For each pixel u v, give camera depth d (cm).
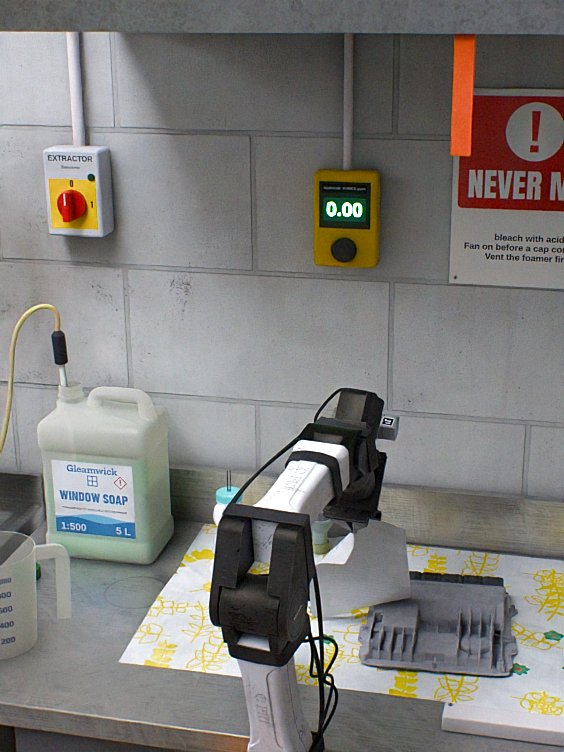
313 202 193.9
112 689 167.0
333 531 209.7
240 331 204.0
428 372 198.5
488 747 154.0
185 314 205.3
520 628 180.5
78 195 195.7
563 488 199.5
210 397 209.2
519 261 188.8
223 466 212.9
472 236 189.3
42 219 205.9
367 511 162.8
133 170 199.3
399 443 203.8
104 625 182.9
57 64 196.5
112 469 196.1
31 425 219.4
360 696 164.8
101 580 196.0
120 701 164.3
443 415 200.3
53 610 187.2
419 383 199.5
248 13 134.9
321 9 132.9
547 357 193.1
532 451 198.7
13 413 219.5
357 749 153.9
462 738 155.8
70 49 192.6
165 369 209.5
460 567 198.6
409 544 206.7
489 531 202.9
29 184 204.4
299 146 191.6
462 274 191.6
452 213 188.9
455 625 179.2
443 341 196.3
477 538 203.8
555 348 192.3
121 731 161.1
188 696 165.2
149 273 204.5
